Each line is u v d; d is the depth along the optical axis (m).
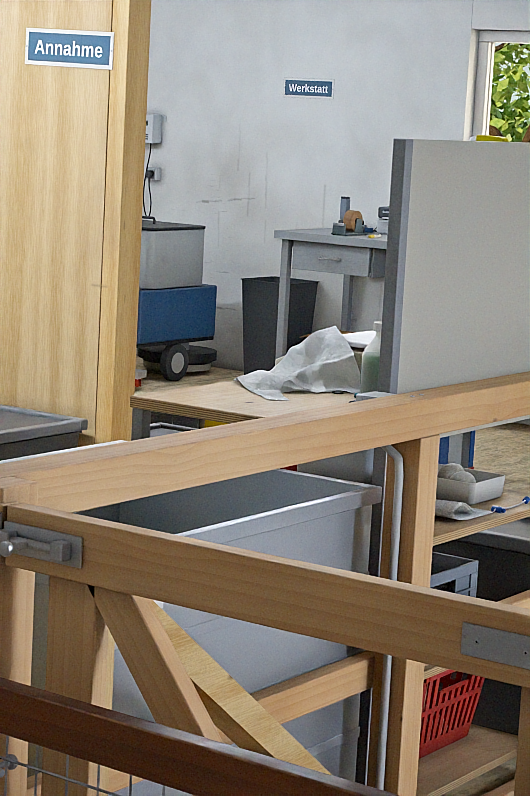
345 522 3.567
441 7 9.977
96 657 2.514
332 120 10.408
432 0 10.003
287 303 9.885
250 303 10.386
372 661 3.626
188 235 10.271
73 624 2.523
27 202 5.665
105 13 5.440
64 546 2.456
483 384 3.764
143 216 10.330
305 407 3.950
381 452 3.658
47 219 5.627
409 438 3.493
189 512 3.878
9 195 5.701
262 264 10.748
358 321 10.428
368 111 10.276
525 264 4.025
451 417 3.611
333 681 3.519
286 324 9.901
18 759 2.631
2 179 5.711
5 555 2.458
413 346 3.690
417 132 10.121
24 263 5.692
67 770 2.361
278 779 2.149
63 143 5.568
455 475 4.278
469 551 4.570
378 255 9.603
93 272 5.548
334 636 2.257
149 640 2.453
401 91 10.153
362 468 4.386
